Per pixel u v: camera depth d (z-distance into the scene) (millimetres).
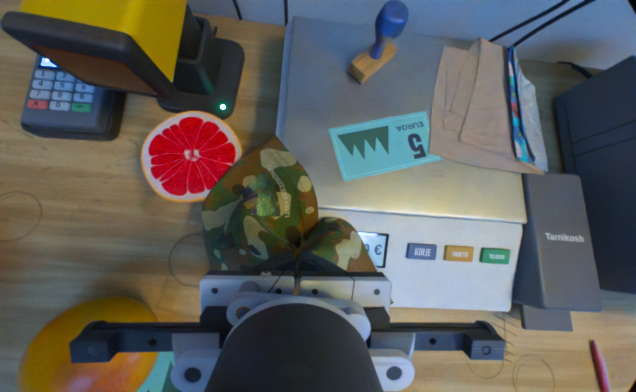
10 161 292
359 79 278
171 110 317
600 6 372
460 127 286
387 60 285
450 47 307
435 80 298
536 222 280
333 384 54
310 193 249
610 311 339
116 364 198
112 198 297
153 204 301
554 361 317
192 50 258
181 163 266
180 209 303
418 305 282
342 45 293
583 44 440
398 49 301
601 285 316
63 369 184
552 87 405
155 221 297
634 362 329
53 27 138
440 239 277
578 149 352
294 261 166
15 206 284
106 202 295
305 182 250
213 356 86
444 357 303
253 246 201
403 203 262
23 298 267
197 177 265
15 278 270
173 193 259
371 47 275
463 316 316
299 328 71
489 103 294
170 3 181
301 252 184
